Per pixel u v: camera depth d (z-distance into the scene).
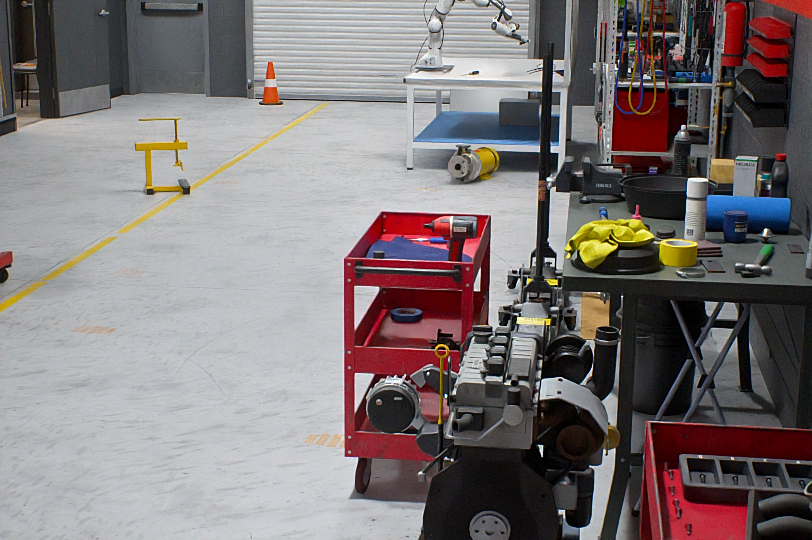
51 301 6.801
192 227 8.539
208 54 15.249
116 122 13.231
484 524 3.381
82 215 8.872
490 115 12.153
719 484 2.497
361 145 11.919
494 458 3.350
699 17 8.165
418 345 4.615
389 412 3.682
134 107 14.379
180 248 7.968
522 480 3.355
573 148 11.853
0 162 10.882
